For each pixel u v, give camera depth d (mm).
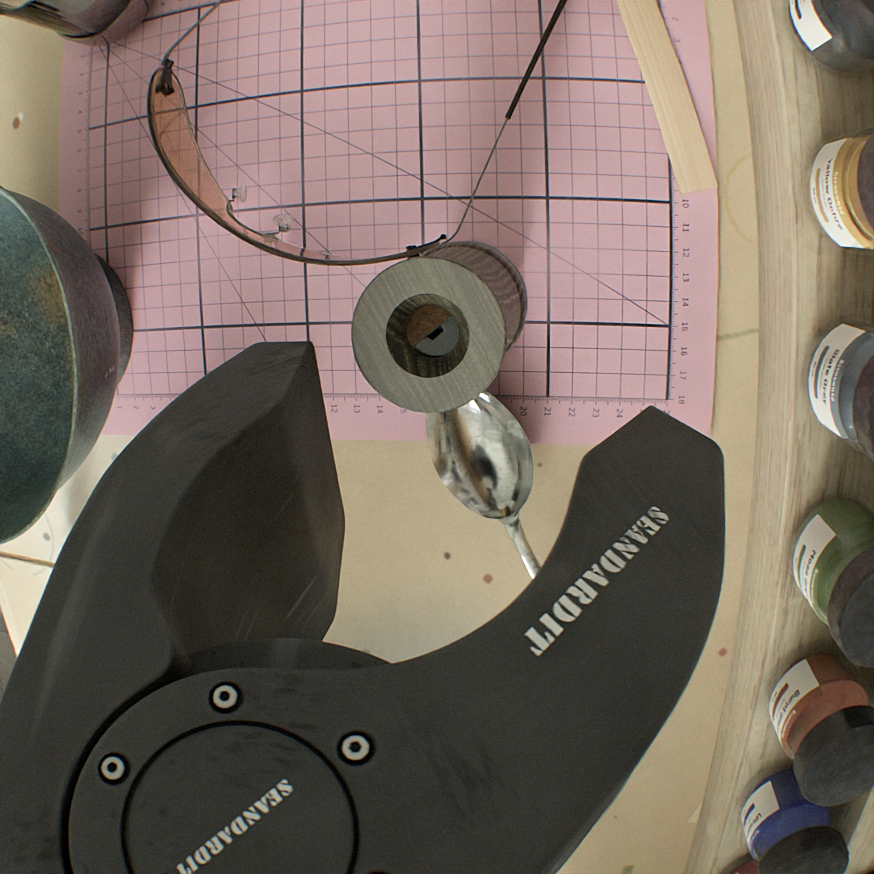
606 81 250
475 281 145
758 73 222
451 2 250
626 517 99
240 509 120
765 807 253
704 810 329
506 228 273
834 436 234
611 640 82
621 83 249
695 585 89
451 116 264
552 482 302
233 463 115
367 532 322
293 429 131
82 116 285
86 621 85
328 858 64
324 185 279
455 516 313
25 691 77
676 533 98
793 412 234
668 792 339
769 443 262
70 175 294
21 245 277
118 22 247
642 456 112
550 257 274
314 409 148
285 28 262
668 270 268
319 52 263
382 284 148
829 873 219
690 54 241
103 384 247
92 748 74
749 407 279
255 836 66
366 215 280
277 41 264
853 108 199
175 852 64
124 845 64
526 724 75
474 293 145
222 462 112
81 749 72
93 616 86
